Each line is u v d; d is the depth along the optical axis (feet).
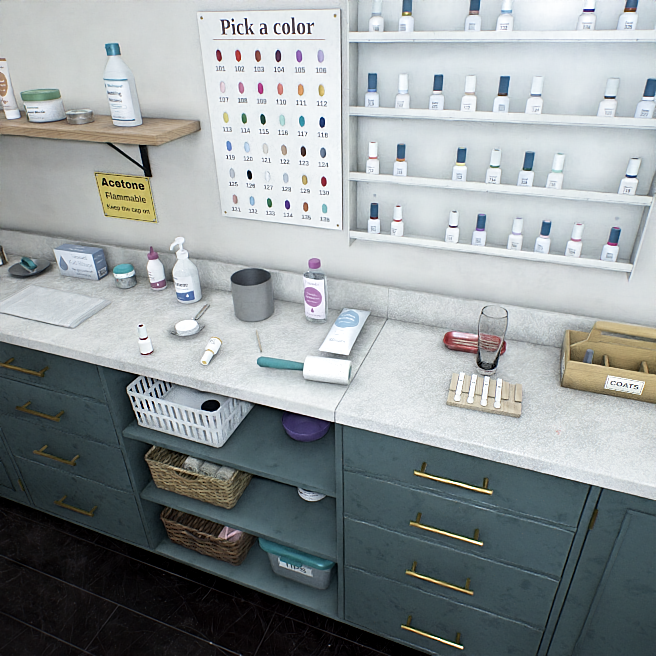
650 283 3.968
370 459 3.976
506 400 3.765
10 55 5.066
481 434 3.537
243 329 4.740
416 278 4.645
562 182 3.837
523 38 3.345
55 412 5.240
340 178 4.427
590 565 3.695
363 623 5.058
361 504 4.255
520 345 4.419
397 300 4.709
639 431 3.525
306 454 4.697
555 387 3.939
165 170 5.054
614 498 3.360
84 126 4.542
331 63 4.013
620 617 3.827
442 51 3.714
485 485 3.602
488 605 4.284
